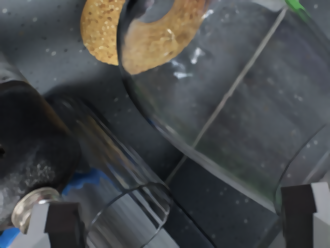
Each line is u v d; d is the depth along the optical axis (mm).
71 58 557
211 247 682
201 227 690
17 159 428
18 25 513
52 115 452
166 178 714
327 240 253
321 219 252
